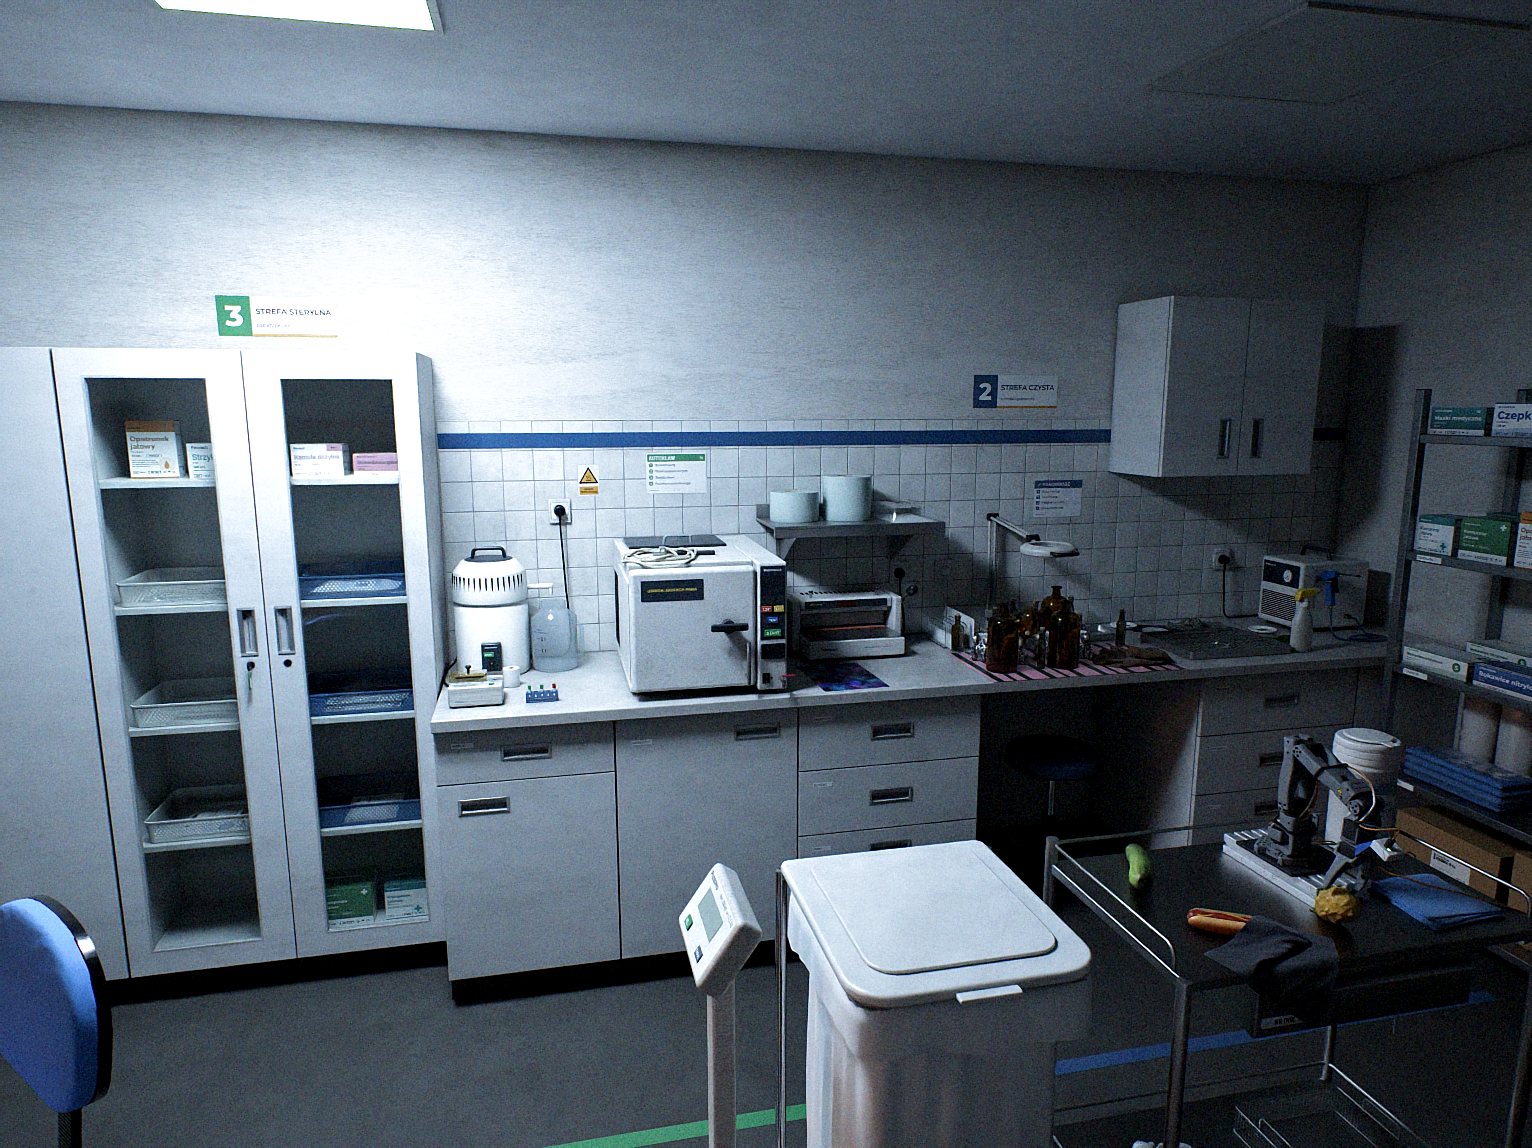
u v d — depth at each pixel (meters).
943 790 3.122
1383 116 2.929
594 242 3.210
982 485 3.666
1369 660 3.384
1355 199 3.828
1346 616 3.730
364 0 2.064
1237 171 3.622
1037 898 1.696
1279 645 3.465
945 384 3.572
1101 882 1.796
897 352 3.510
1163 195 3.641
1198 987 1.569
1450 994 1.708
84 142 2.842
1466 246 3.447
